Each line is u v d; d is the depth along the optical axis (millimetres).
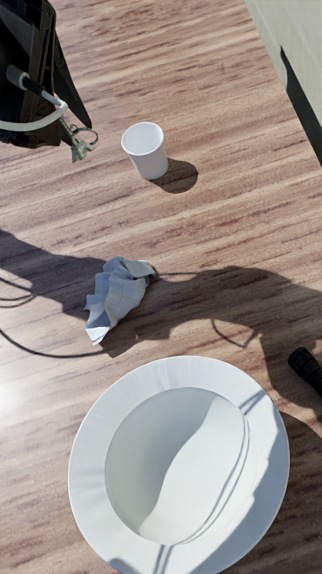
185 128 791
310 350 619
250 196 726
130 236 718
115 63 865
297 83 1021
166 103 817
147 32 888
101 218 736
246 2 1232
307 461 564
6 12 347
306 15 873
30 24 345
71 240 725
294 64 1009
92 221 735
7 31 350
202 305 661
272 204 716
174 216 725
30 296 692
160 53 865
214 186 740
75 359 646
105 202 747
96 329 648
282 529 538
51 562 548
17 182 779
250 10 1218
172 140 784
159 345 643
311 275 663
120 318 657
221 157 760
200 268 685
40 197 762
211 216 718
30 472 591
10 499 581
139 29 893
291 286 659
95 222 734
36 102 388
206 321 651
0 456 603
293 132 766
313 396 594
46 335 665
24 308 685
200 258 691
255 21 1203
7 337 669
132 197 746
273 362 618
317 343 622
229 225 709
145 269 672
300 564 523
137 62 861
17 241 733
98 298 649
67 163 785
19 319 679
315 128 1017
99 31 900
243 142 768
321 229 690
